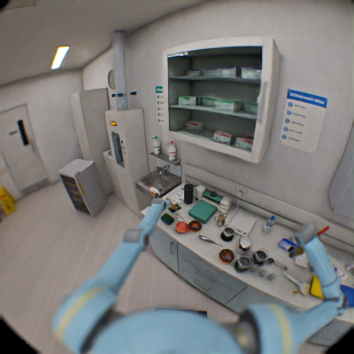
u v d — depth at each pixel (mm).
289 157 855
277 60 568
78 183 1832
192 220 1148
